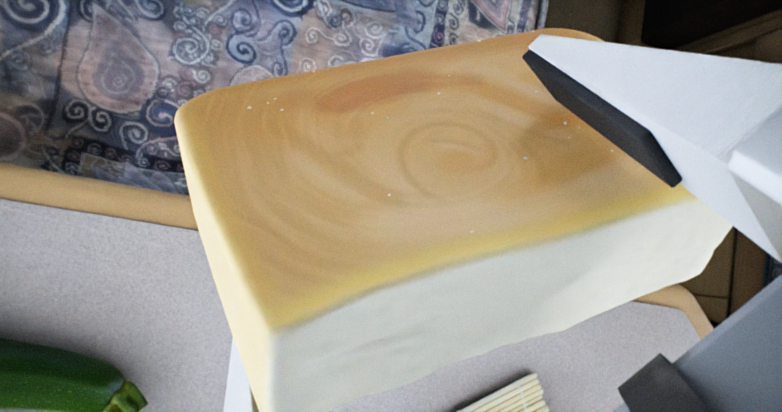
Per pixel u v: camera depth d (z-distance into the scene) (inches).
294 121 4.40
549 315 4.28
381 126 4.41
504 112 4.60
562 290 4.11
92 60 25.62
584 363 20.17
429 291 3.61
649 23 50.41
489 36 31.45
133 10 26.08
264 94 4.60
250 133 4.28
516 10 31.94
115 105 25.84
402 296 3.54
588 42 3.90
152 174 26.47
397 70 4.91
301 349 3.38
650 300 21.17
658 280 4.62
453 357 4.15
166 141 26.45
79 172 25.83
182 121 4.34
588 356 20.23
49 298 15.52
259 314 3.28
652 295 21.20
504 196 3.98
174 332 16.38
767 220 2.73
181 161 26.68
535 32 5.42
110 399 14.74
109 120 25.78
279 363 3.34
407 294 3.55
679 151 3.22
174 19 26.55
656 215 4.01
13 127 25.05
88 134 25.59
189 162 4.07
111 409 14.77
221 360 16.71
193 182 4.08
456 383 18.76
